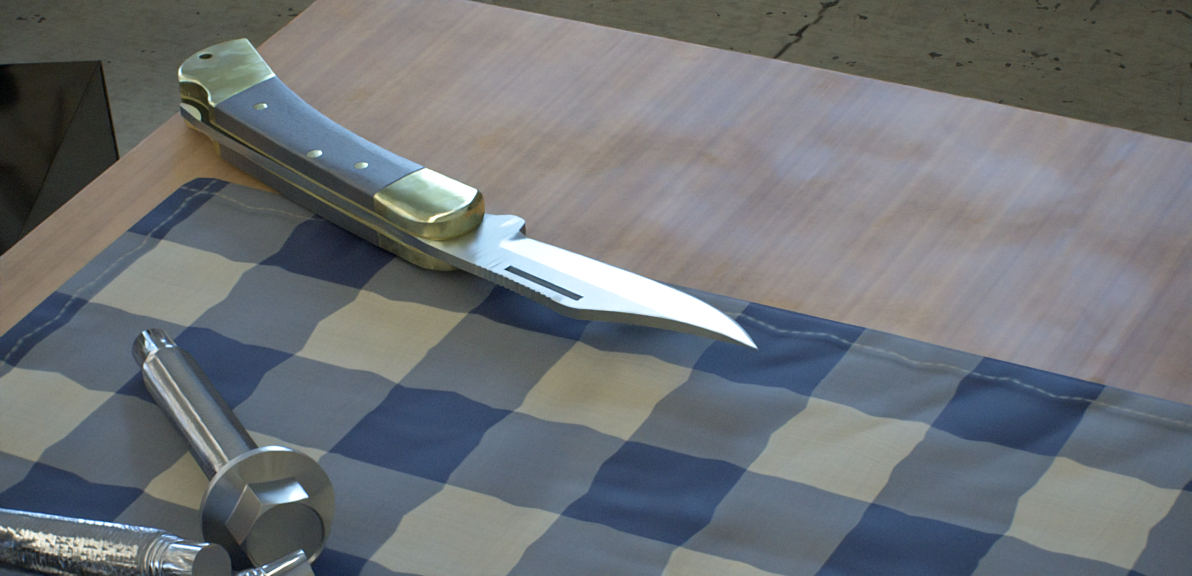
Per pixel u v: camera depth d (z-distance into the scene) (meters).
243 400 0.673
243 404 0.671
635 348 0.677
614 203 0.728
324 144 0.729
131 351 0.692
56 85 1.976
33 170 1.889
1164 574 0.598
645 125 0.757
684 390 0.662
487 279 0.690
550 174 0.742
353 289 0.706
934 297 0.685
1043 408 0.646
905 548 0.612
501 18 0.808
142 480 0.651
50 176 1.893
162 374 0.663
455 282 0.704
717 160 0.741
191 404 0.648
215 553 0.565
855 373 0.662
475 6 0.815
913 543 0.613
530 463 0.645
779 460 0.639
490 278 0.689
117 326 0.701
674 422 0.653
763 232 0.713
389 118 0.770
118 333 0.698
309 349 0.687
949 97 0.757
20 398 0.680
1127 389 0.651
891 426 0.646
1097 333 0.669
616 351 0.677
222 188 0.747
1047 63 2.587
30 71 1.995
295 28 0.813
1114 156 0.728
